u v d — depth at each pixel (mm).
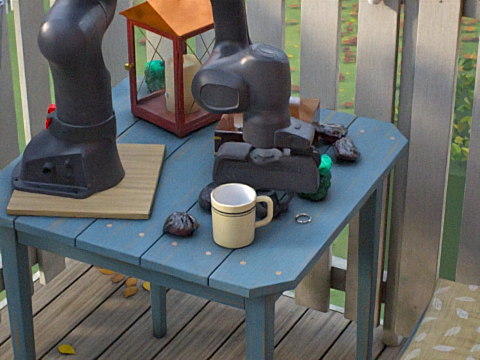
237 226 2217
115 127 2386
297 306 3313
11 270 2480
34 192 2390
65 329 3225
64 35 2167
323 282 3153
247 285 2143
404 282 3025
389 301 3102
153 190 2398
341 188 2431
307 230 2297
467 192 2821
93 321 3256
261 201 2244
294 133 2245
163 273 2213
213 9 2278
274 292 2156
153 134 2631
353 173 2482
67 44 2172
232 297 2241
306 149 2283
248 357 2284
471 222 2851
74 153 2352
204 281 2175
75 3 2214
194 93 2242
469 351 2334
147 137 2619
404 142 2596
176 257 2220
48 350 3150
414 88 2768
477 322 2405
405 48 2758
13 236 2431
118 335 3204
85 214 2334
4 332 3212
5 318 3266
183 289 2288
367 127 2656
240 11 2268
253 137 2252
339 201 2388
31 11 2952
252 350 2271
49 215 2341
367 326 2851
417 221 2925
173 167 2506
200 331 3219
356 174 2479
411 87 2795
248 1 2884
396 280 3061
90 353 3137
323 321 3254
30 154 2387
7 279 2498
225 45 2307
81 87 2288
